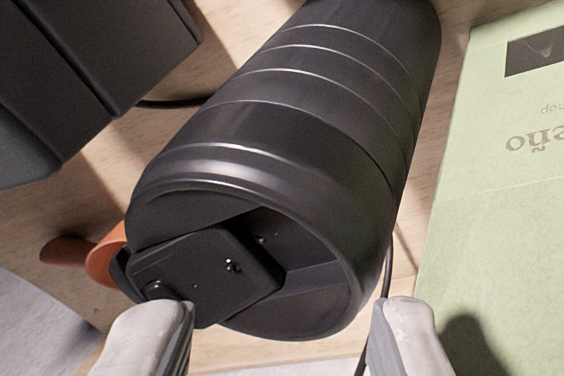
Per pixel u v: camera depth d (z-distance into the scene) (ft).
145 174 0.484
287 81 0.562
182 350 0.291
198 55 1.106
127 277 0.558
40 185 1.455
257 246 0.553
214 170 0.452
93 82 0.781
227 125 0.495
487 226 0.521
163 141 1.270
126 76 0.836
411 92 0.692
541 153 0.579
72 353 1.953
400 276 1.408
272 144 0.478
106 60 0.809
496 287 0.456
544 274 0.446
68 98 0.736
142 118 1.239
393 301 0.355
